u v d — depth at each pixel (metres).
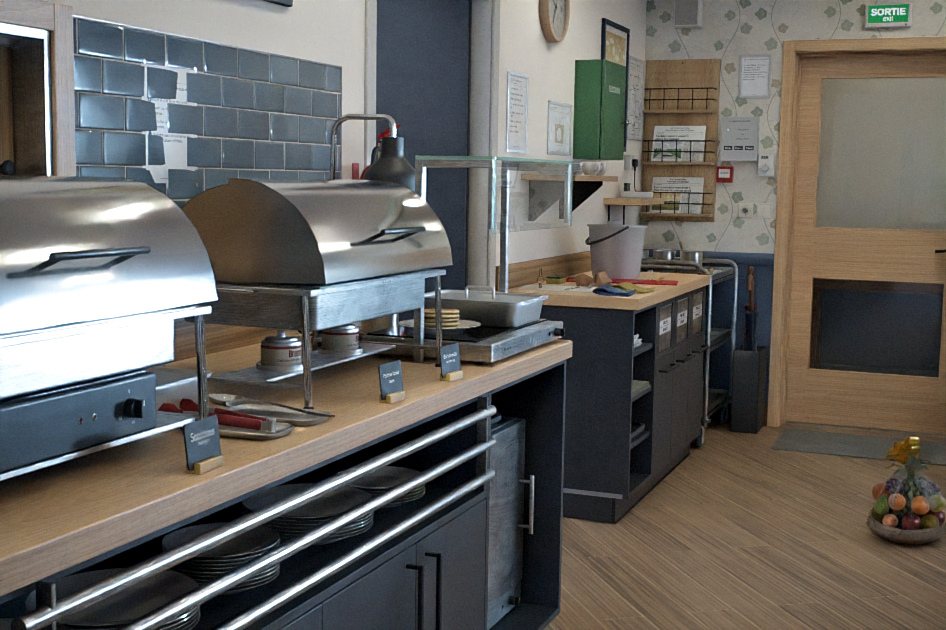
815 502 5.207
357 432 2.231
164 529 1.739
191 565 2.133
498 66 4.790
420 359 2.962
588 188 5.583
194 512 1.767
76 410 1.743
